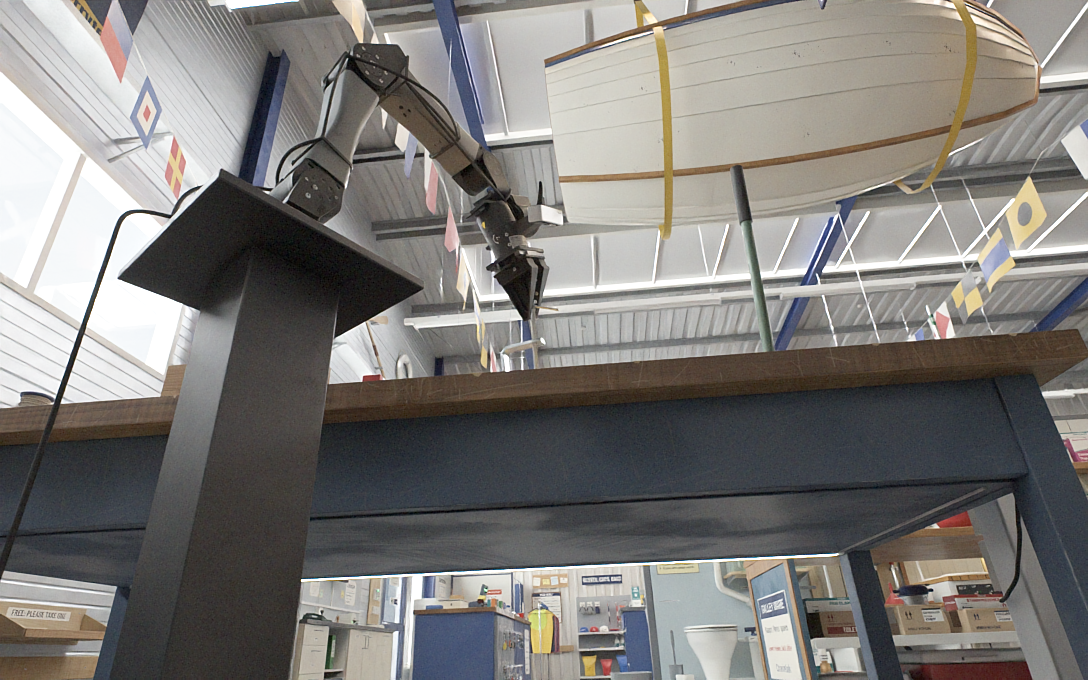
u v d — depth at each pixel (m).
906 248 9.769
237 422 0.523
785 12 3.167
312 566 1.191
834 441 0.765
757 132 3.342
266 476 0.529
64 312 3.563
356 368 7.356
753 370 0.769
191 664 0.442
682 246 9.524
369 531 0.894
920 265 10.040
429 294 10.666
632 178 3.586
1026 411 0.752
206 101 5.132
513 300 1.022
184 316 4.650
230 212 0.547
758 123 3.312
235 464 0.511
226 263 0.615
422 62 6.449
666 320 11.465
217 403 0.518
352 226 8.287
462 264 5.632
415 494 0.791
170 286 0.649
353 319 0.724
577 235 9.025
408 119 0.942
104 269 0.524
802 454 0.762
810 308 11.307
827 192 3.713
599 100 3.396
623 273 10.146
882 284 7.032
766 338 1.354
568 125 3.497
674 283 10.327
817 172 3.527
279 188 0.693
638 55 3.308
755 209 3.860
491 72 6.586
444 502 0.783
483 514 0.815
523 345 1.009
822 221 9.079
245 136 5.711
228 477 0.503
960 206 8.872
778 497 0.782
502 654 5.007
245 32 5.860
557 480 0.780
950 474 0.733
